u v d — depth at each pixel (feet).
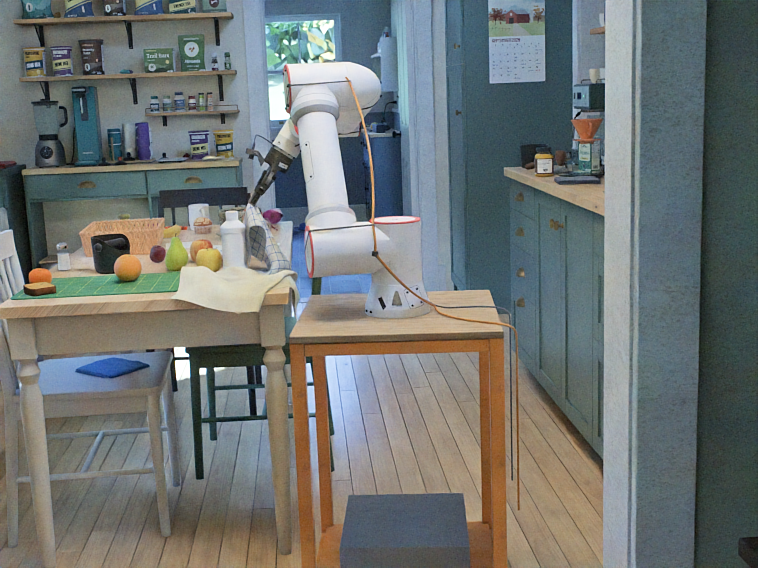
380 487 10.798
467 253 18.438
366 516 8.068
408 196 21.630
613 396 5.019
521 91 17.957
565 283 11.580
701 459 4.865
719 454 4.867
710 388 4.801
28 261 19.680
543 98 18.008
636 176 4.551
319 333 7.068
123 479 11.310
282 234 12.317
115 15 18.628
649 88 4.452
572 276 11.339
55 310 8.617
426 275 20.469
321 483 8.631
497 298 18.630
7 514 9.635
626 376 4.794
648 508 4.825
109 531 9.963
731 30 4.493
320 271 7.356
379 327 7.176
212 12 18.886
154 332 8.847
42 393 9.445
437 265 20.447
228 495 10.745
